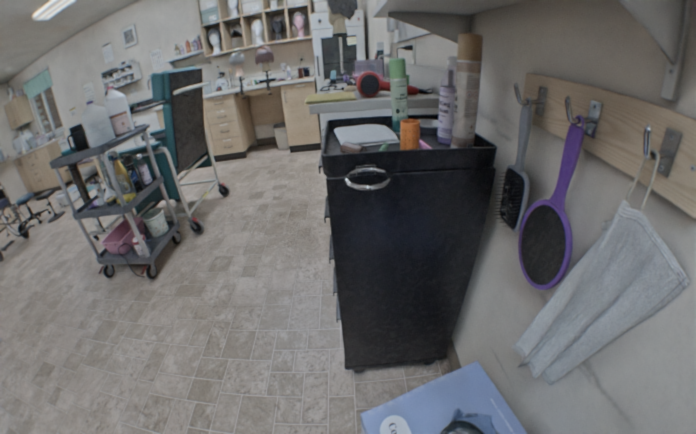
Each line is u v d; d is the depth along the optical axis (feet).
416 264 2.099
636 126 0.665
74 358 3.070
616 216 0.674
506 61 1.577
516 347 1.249
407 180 1.728
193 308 4.163
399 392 2.865
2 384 2.240
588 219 1.035
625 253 0.690
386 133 2.192
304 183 8.137
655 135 0.583
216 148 10.521
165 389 2.897
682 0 0.331
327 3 4.925
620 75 0.724
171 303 4.257
